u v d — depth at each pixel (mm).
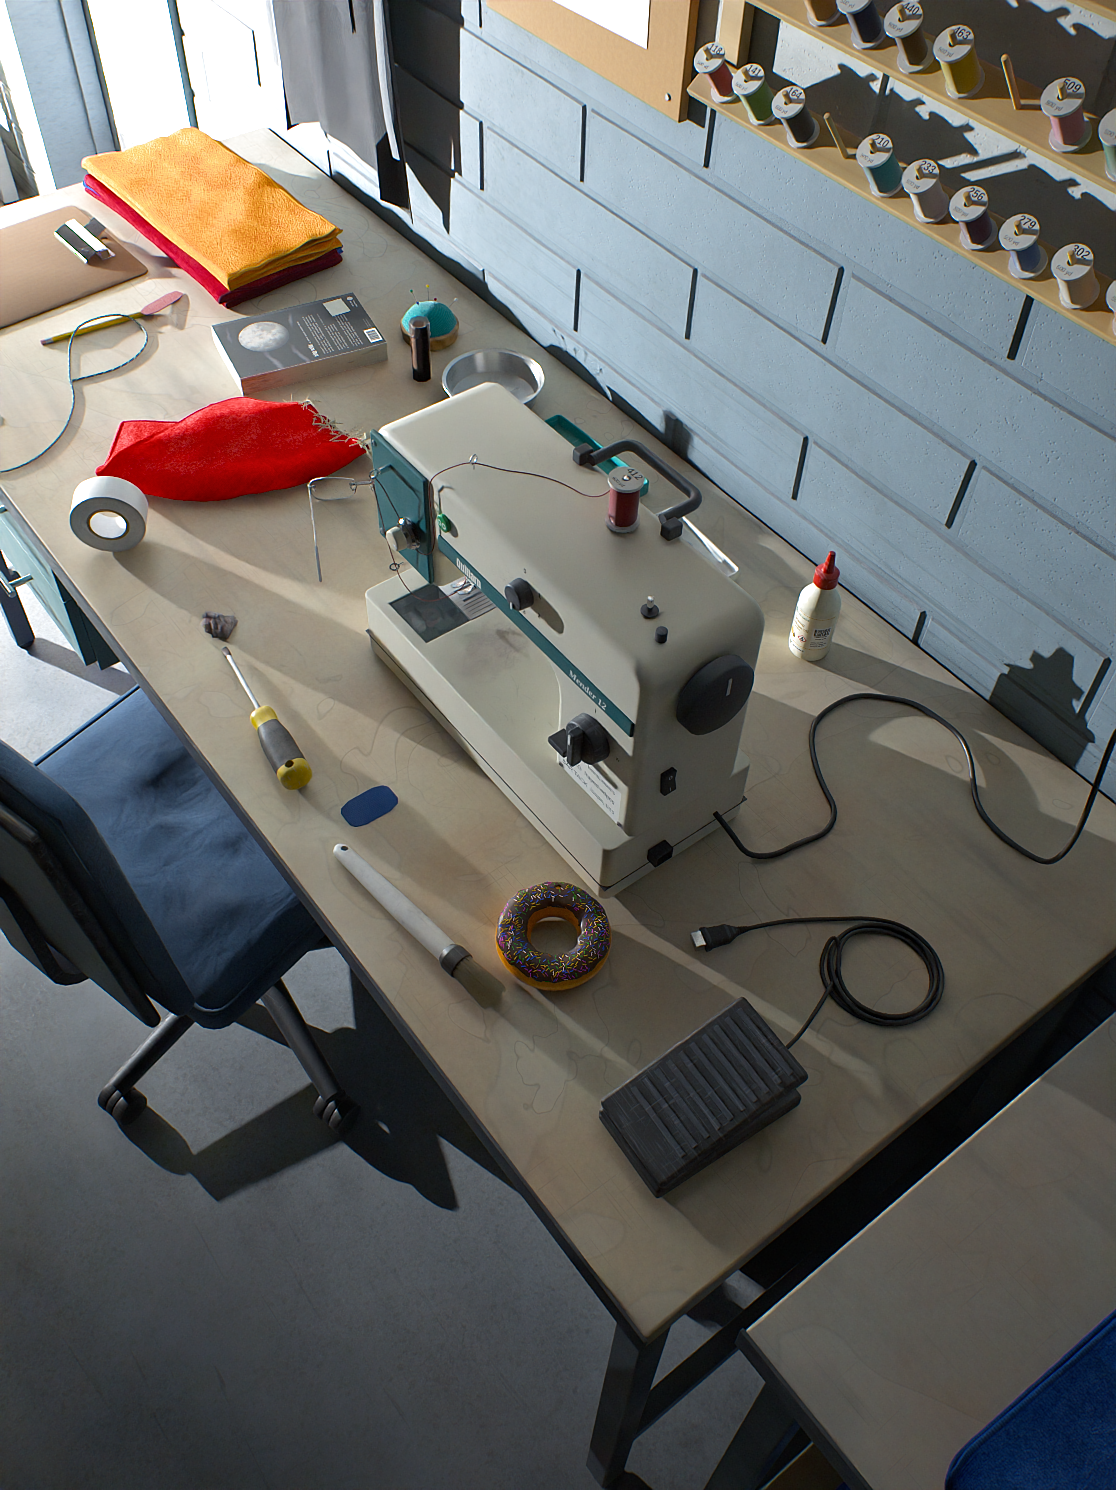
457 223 1830
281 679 1404
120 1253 1786
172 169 1966
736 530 1572
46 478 1598
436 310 1767
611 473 1094
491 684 1294
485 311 1845
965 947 1220
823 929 1228
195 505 1574
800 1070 1064
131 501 1475
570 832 1218
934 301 1224
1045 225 1095
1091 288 1033
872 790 1332
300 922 1592
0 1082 1935
